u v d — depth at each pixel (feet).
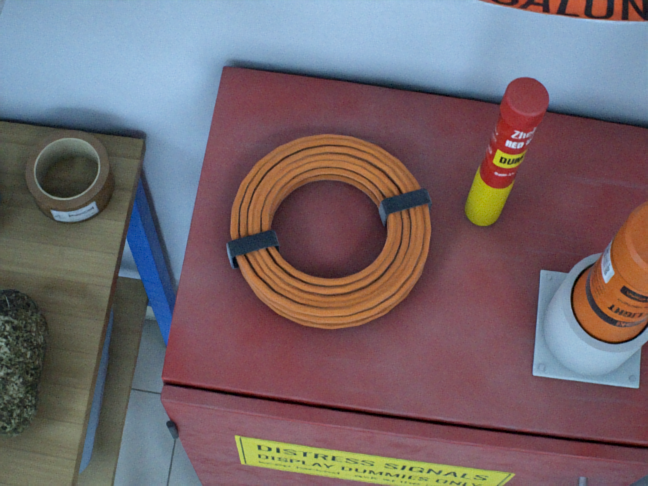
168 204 5.197
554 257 3.606
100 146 4.263
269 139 3.734
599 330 3.193
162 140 4.563
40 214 4.320
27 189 4.358
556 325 3.341
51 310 4.174
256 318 3.500
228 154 3.709
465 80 3.783
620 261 2.835
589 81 3.658
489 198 3.422
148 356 6.821
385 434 3.401
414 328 3.503
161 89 4.150
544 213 3.664
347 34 3.621
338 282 3.434
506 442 3.394
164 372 3.425
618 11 2.605
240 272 3.555
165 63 3.961
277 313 3.508
